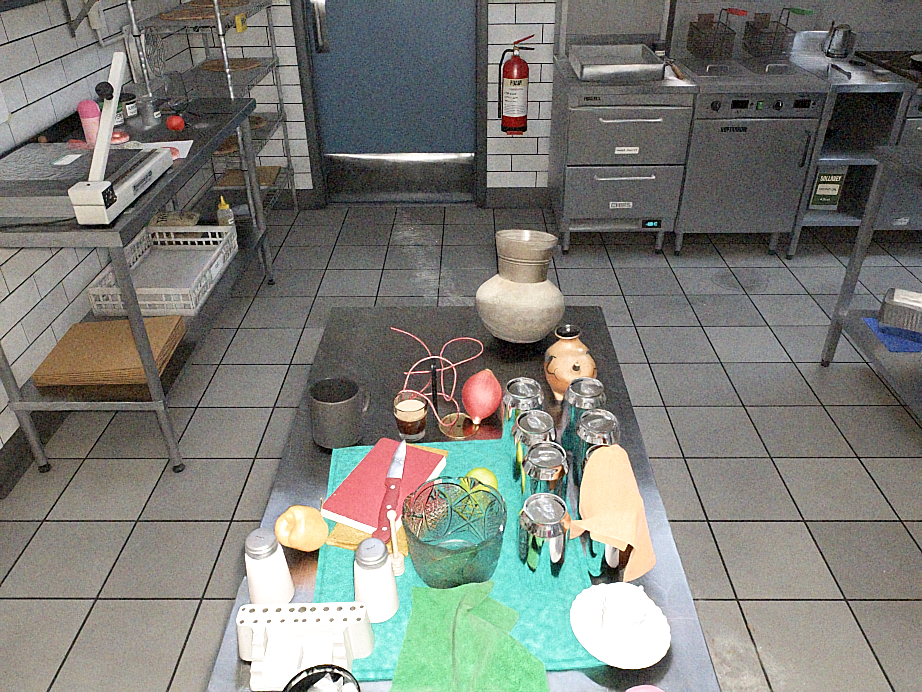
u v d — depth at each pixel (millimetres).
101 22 3029
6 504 2393
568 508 1089
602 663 872
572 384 1158
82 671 1878
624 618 910
